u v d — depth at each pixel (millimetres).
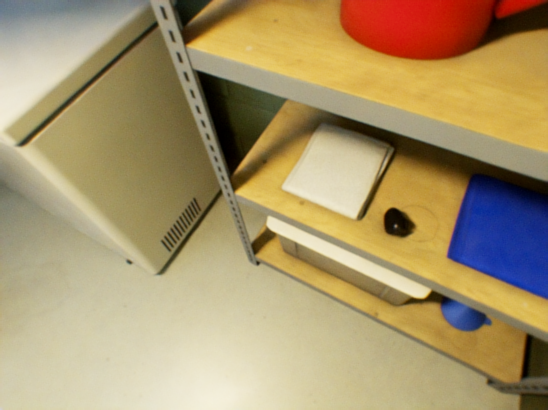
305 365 1146
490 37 484
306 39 521
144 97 923
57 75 703
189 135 1159
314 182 848
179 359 1194
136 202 1055
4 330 1309
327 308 1235
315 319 1219
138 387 1159
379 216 824
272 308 1253
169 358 1199
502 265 700
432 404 1053
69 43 758
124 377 1180
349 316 1213
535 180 833
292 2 578
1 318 1335
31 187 1096
